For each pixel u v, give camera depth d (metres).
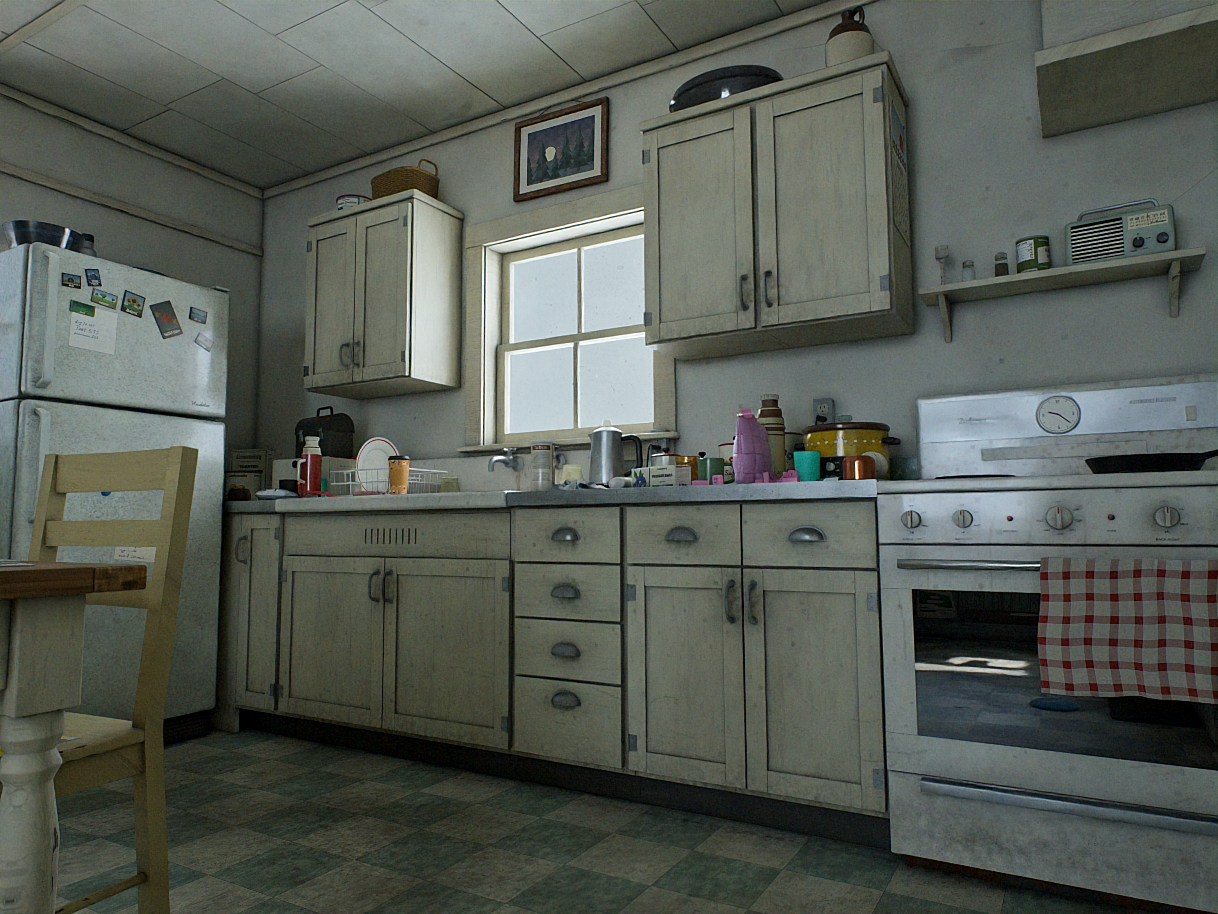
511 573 2.540
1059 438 2.246
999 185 2.447
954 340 2.479
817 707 2.023
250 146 3.765
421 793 2.441
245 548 3.191
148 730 1.393
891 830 1.861
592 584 2.372
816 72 2.438
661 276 2.658
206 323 3.168
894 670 1.874
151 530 1.482
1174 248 2.107
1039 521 1.750
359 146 3.771
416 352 3.247
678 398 2.943
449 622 2.646
